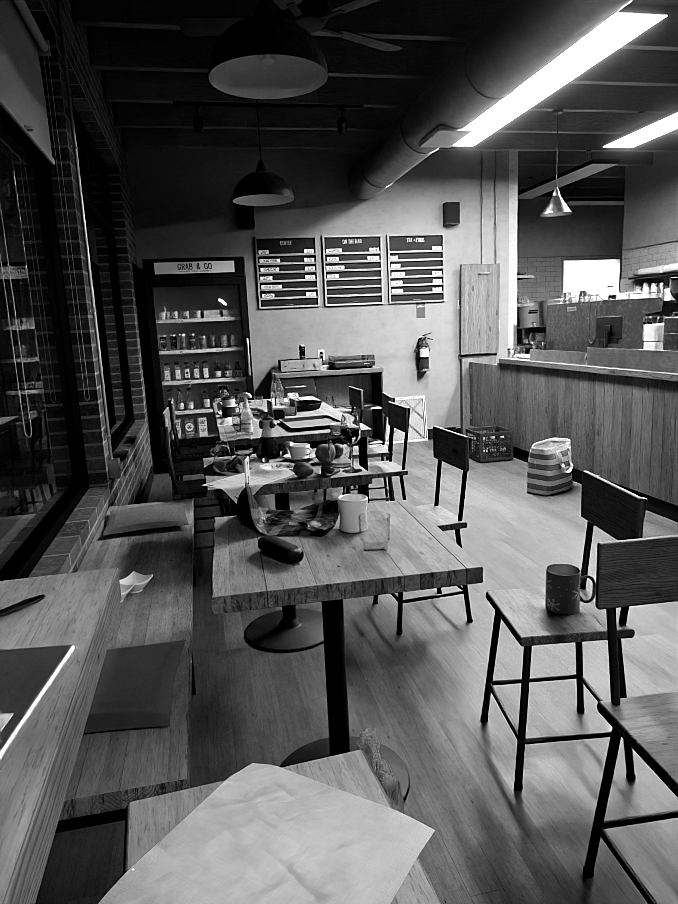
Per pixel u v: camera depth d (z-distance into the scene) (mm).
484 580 3292
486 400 6783
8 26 2378
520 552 3658
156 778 1263
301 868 712
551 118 5967
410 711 2215
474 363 7001
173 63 4152
